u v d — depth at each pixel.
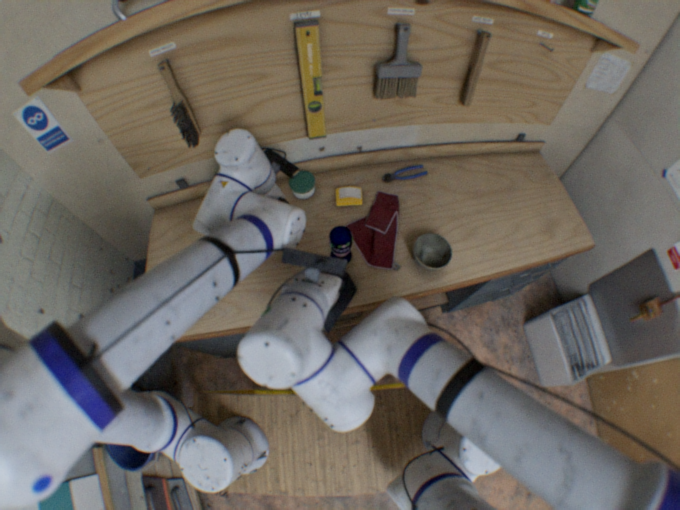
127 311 0.253
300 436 0.801
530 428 0.240
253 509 1.222
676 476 0.107
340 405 0.414
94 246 1.083
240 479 0.724
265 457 0.744
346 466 0.759
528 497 1.198
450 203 1.096
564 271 1.720
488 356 1.640
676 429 0.709
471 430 0.289
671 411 0.770
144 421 0.440
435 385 0.347
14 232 0.586
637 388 1.045
